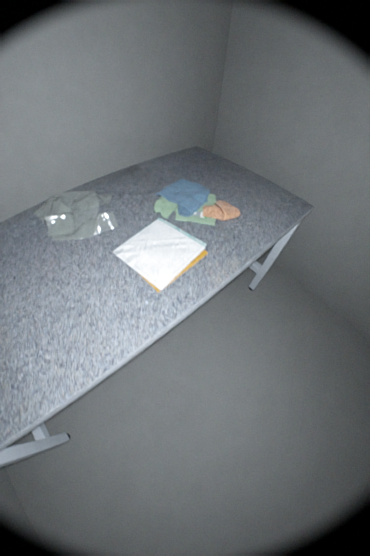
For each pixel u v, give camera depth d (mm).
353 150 701
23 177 697
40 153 681
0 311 457
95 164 879
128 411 920
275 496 683
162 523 633
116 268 543
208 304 1282
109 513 648
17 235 625
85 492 693
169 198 709
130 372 1035
